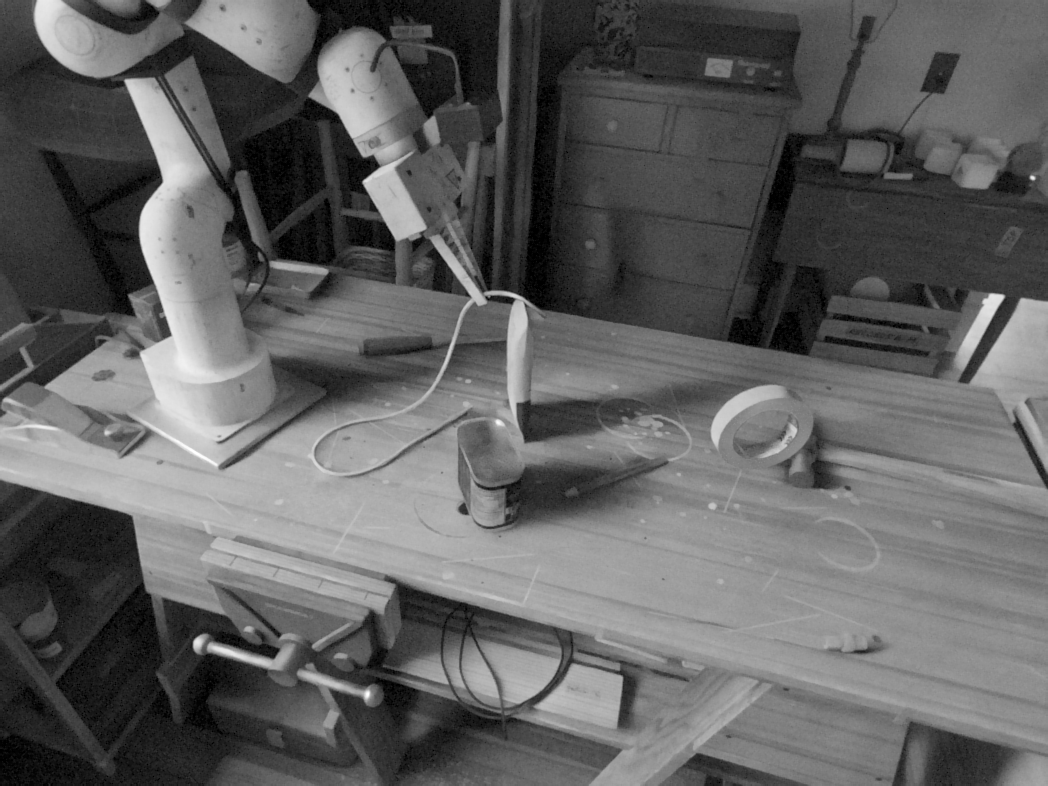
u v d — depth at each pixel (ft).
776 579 2.270
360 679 3.721
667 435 2.844
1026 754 2.620
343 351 3.245
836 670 2.012
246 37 1.921
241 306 3.539
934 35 6.547
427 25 5.218
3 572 3.946
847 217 6.203
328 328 3.403
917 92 6.861
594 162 6.553
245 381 2.646
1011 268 6.084
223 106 4.100
